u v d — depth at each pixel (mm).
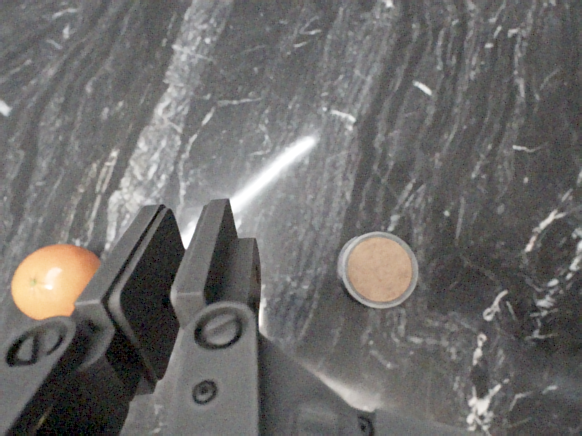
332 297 309
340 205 326
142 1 380
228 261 78
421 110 343
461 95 345
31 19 380
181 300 59
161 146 344
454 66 352
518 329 299
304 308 308
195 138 345
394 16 366
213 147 342
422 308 305
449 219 320
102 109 355
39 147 348
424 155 334
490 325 300
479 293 306
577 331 297
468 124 339
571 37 355
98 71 364
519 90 344
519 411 286
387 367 296
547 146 332
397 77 352
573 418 283
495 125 338
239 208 329
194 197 332
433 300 306
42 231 330
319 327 304
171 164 340
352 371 296
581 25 357
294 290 311
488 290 306
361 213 324
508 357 294
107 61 366
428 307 305
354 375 295
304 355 300
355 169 333
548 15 361
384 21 365
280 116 347
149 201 333
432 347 298
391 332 302
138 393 75
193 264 65
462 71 351
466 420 286
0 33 377
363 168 333
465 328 300
